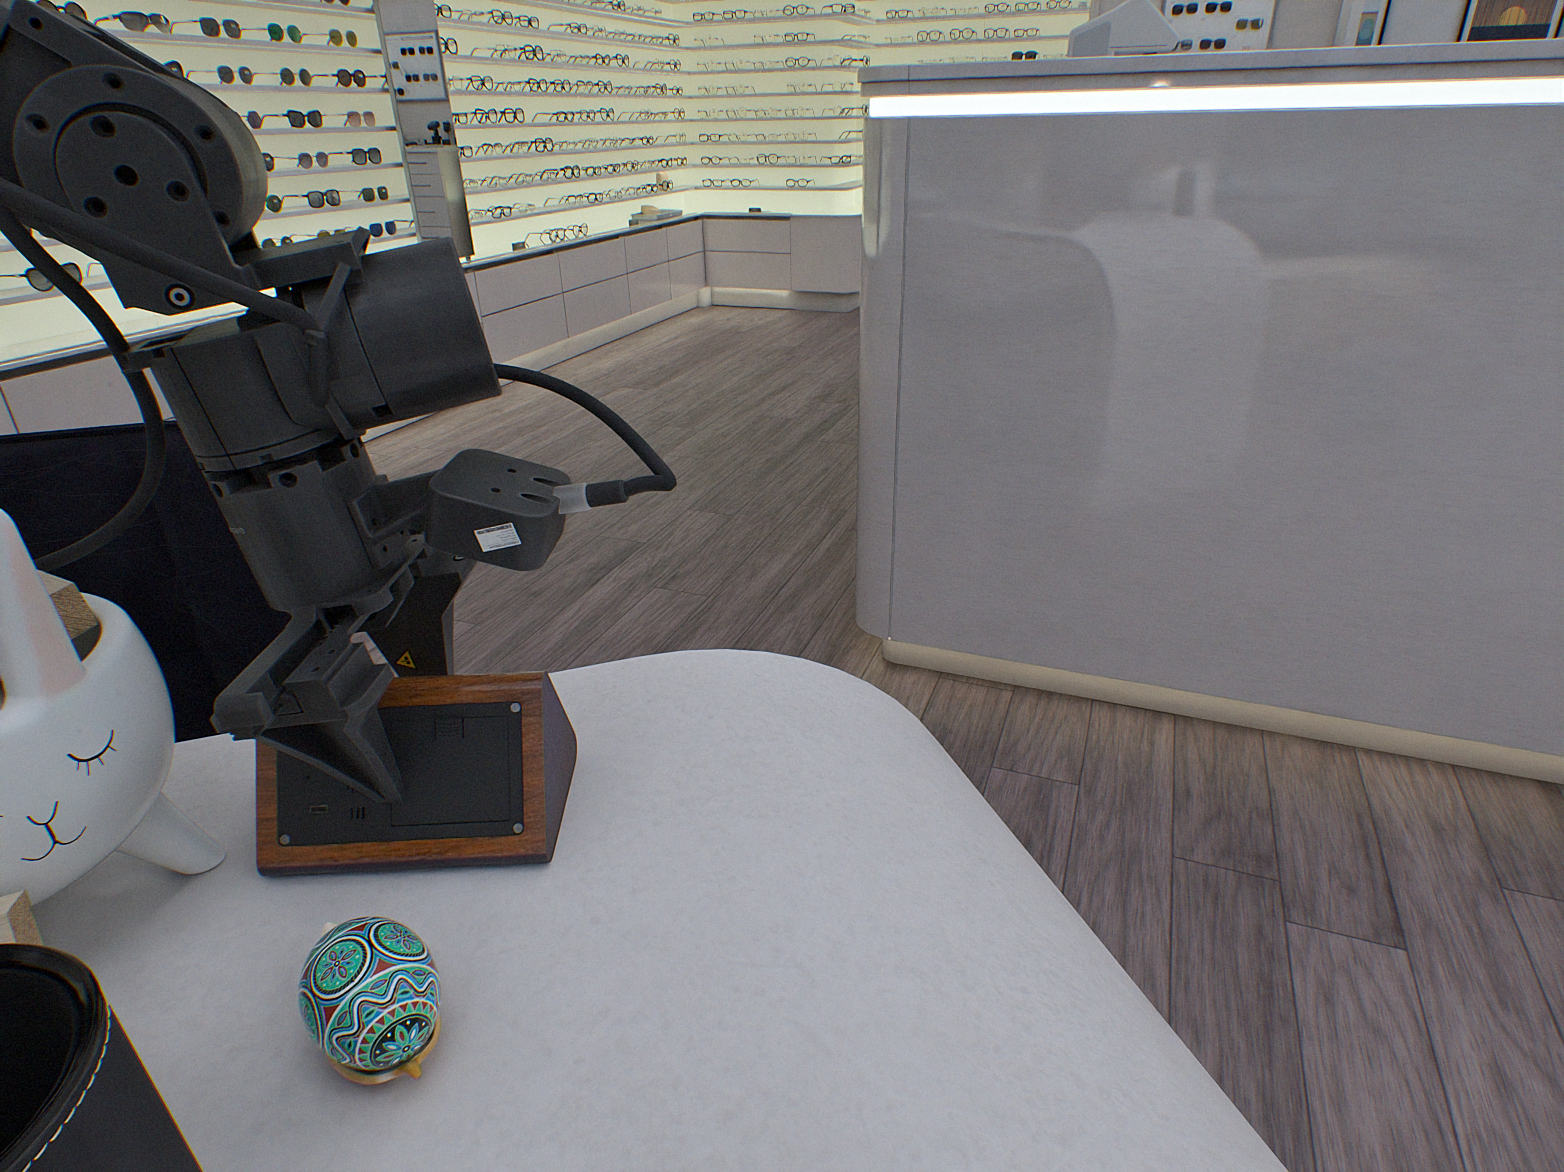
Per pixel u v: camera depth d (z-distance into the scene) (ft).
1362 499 4.740
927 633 6.021
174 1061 1.079
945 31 17.168
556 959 1.200
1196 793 5.163
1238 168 4.327
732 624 6.987
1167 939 4.261
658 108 17.334
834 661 6.485
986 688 6.145
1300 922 4.334
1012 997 1.210
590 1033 1.102
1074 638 5.657
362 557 1.191
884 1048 1.085
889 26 17.468
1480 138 3.966
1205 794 5.154
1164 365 4.809
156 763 1.169
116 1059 0.720
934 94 4.650
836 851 1.395
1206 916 4.377
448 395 1.154
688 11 17.167
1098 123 4.454
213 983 1.177
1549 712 4.851
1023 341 5.015
